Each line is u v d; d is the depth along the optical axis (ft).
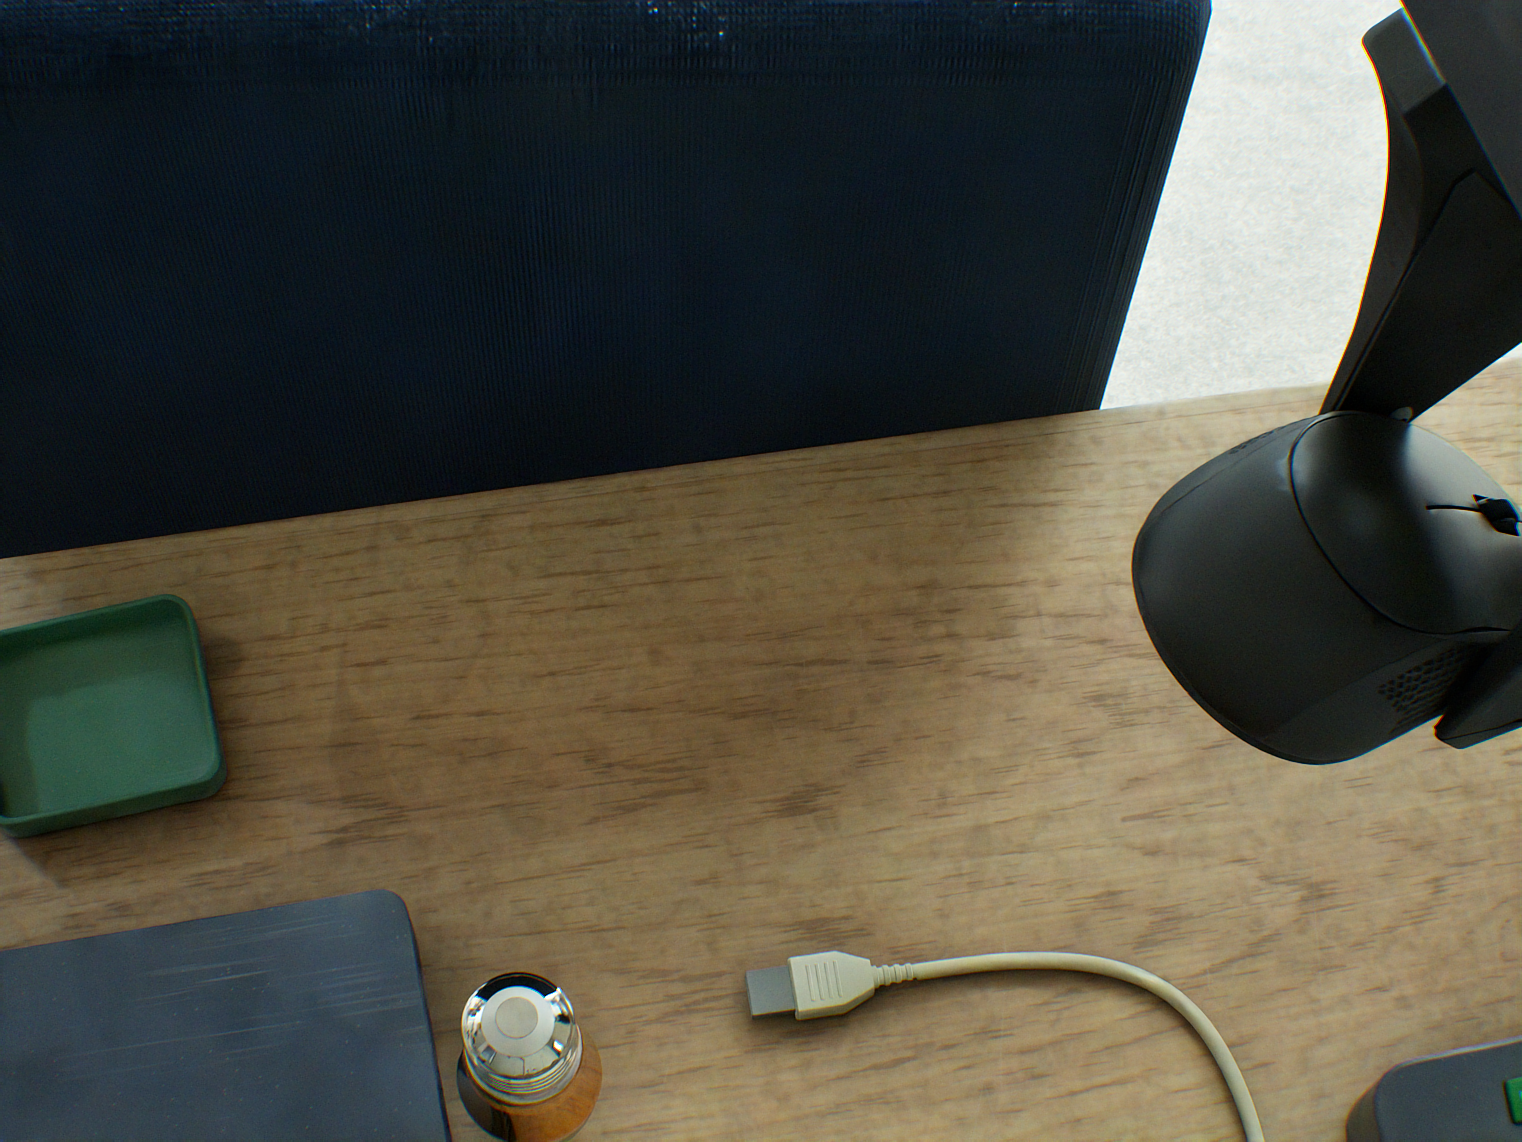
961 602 2.761
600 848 2.666
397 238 2.622
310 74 2.376
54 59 2.351
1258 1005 2.627
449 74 2.382
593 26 2.357
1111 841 2.680
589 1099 2.403
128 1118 2.457
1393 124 1.830
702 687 2.724
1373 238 5.673
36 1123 2.452
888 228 2.625
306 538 2.767
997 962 2.621
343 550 2.764
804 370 2.884
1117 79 2.403
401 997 2.504
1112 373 5.549
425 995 2.571
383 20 2.349
